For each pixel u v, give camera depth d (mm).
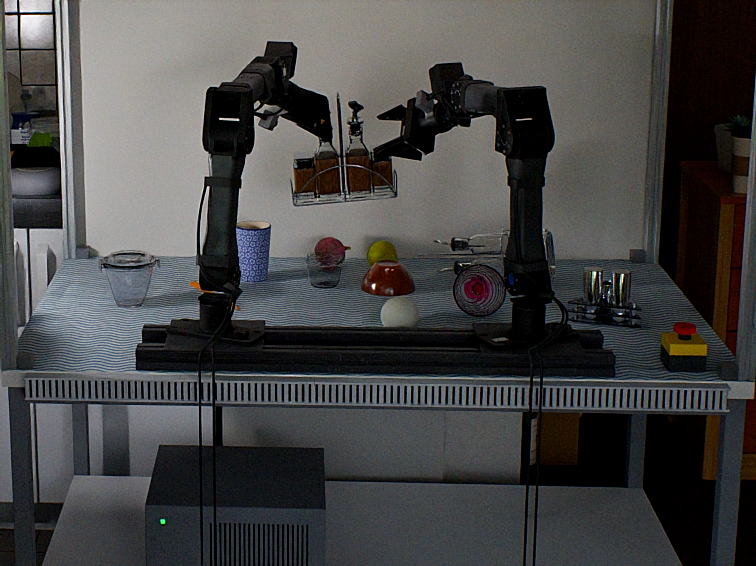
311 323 3185
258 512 3190
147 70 3616
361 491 3690
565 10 3486
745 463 4258
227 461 3426
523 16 3498
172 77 3613
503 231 3616
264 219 3669
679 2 5560
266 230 3449
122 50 3611
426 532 3467
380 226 3644
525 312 2877
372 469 3868
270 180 3646
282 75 3134
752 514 4054
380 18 3532
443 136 3579
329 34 3553
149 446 3906
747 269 2753
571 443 4376
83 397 2916
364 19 3537
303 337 3003
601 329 3108
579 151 3555
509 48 3518
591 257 3609
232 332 2957
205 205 3676
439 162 3594
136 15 3589
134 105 3638
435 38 3530
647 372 2858
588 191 3574
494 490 3680
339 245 3545
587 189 3573
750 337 2788
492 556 3346
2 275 2902
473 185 3598
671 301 3280
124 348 3055
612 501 3606
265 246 3459
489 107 2942
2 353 2937
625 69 3502
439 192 3611
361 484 3729
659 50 3455
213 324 2943
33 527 3045
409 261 3627
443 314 3225
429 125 3179
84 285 3489
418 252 3649
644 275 3473
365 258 3660
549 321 3165
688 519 4033
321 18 3546
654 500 4151
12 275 2900
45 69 4341
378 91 3571
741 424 2830
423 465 3851
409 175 3609
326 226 3657
